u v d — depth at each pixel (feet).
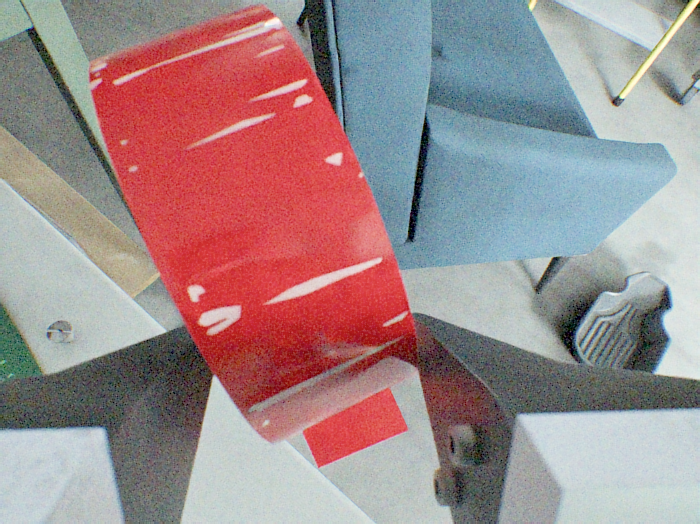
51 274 0.952
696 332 4.428
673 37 6.808
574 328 4.318
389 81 1.958
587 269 4.655
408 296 4.306
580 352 3.930
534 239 3.408
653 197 5.221
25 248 0.974
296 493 0.803
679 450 0.166
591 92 6.008
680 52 6.642
